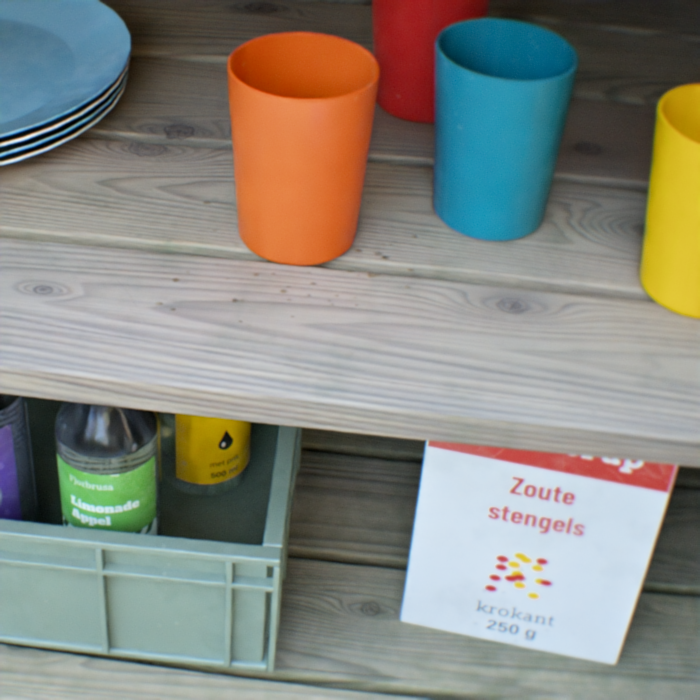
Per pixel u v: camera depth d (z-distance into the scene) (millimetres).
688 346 650
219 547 819
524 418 612
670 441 601
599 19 945
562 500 816
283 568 928
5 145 779
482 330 663
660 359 643
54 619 886
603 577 841
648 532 808
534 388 628
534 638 892
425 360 646
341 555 976
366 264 712
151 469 848
